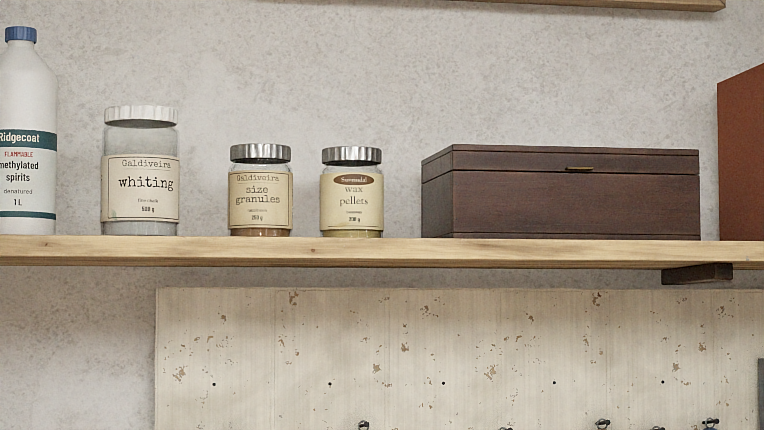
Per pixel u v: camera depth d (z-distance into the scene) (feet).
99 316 6.271
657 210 6.000
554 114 6.629
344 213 6.000
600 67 6.674
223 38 6.442
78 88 6.335
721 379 6.526
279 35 6.478
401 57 6.548
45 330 6.235
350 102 6.501
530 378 6.403
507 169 5.901
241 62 6.446
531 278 6.560
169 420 6.169
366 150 6.043
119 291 6.292
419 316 6.352
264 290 6.265
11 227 5.783
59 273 6.261
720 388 6.522
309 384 6.263
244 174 5.932
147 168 5.805
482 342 6.384
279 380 6.246
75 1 6.360
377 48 6.536
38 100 5.857
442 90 6.563
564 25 6.666
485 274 6.532
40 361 6.223
